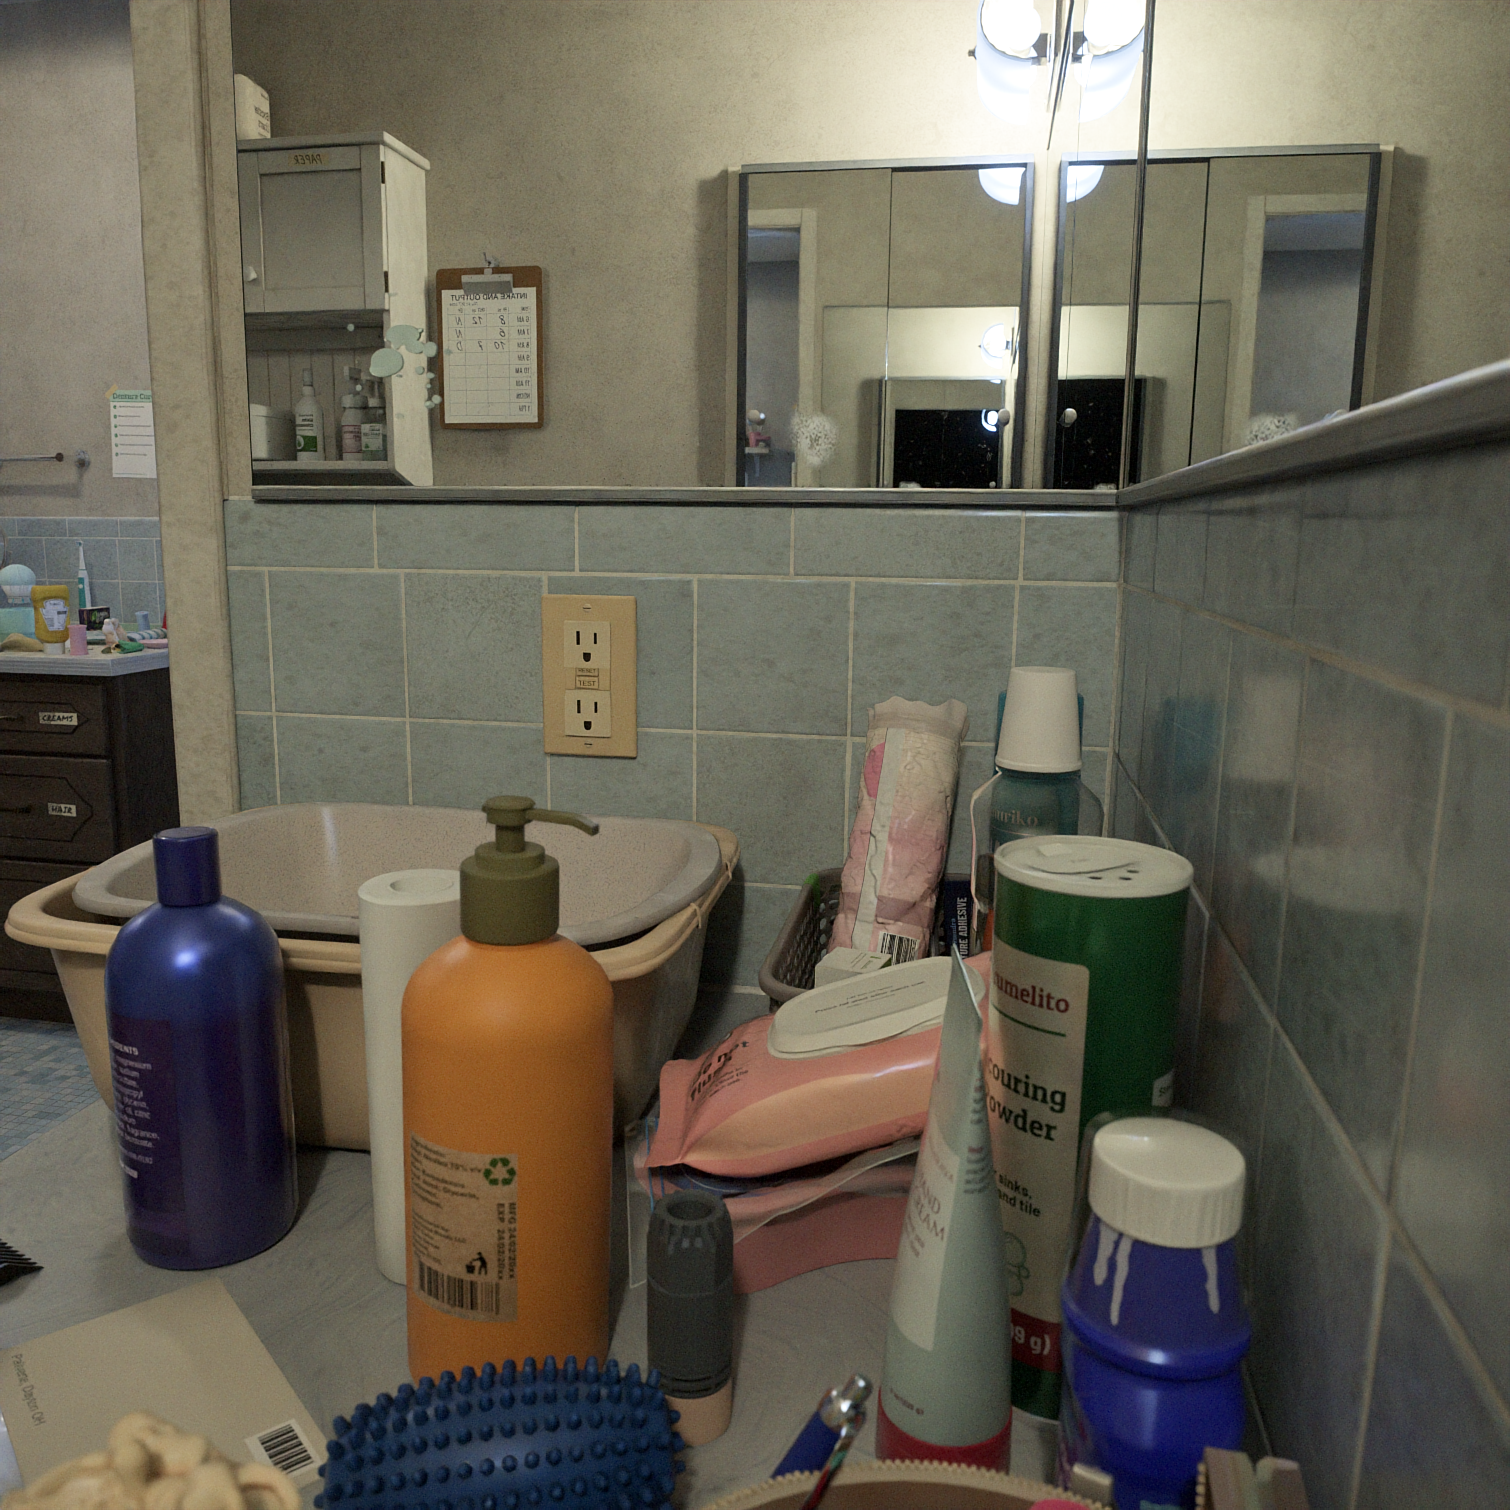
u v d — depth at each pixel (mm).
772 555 843
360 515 893
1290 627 363
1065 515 803
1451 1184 224
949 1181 395
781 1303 535
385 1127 530
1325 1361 294
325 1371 486
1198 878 491
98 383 3088
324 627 913
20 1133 2297
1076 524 803
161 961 524
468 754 909
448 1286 451
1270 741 381
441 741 911
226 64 859
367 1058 535
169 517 907
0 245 3074
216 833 551
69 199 3018
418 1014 440
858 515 828
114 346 3063
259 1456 438
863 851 772
